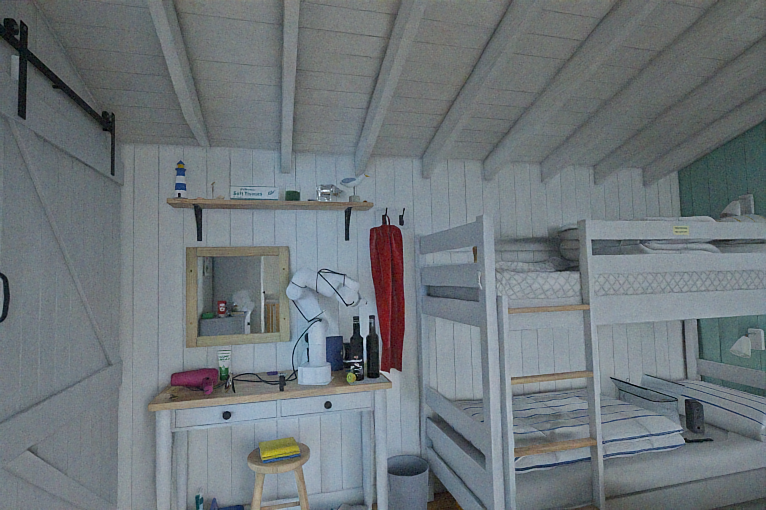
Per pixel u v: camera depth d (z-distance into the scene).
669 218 1.937
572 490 1.640
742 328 2.503
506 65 1.780
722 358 2.616
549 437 1.750
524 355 2.507
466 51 1.685
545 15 1.555
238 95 1.798
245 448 2.084
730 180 2.559
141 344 1.996
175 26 1.395
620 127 2.317
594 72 1.874
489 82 1.698
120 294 1.986
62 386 1.387
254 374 2.035
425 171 2.357
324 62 1.669
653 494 1.708
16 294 1.147
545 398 2.257
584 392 2.348
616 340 2.679
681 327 2.817
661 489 1.724
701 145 2.424
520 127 2.132
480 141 2.316
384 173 2.356
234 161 2.155
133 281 2.006
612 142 2.460
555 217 2.620
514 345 2.494
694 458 1.798
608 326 2.670
